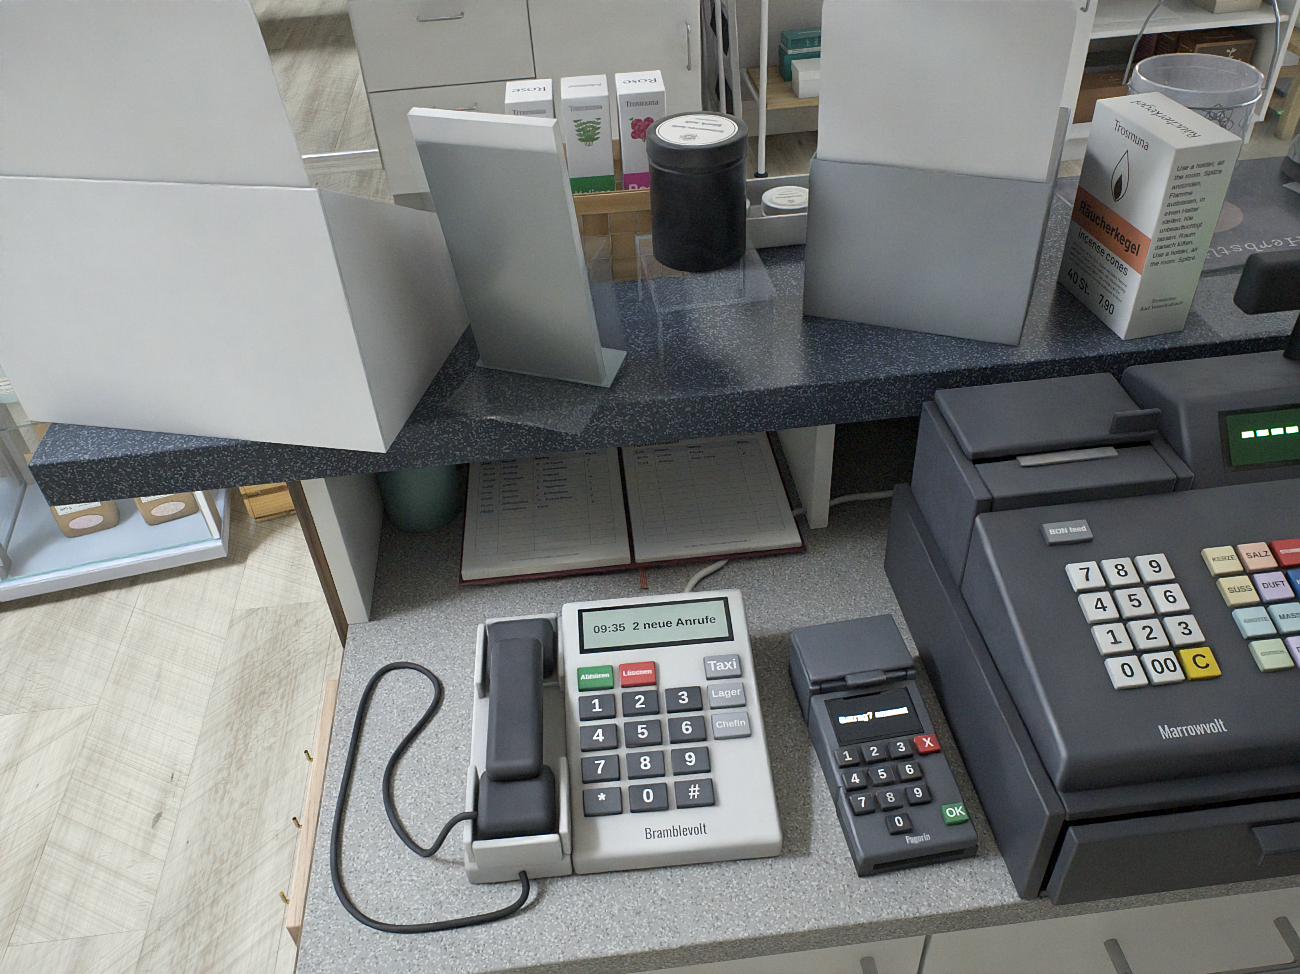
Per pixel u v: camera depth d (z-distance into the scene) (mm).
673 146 737
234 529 2272
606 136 856
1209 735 609
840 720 742
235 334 701
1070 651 643
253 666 1964
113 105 608
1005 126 709
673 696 754
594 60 3196
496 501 982
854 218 790
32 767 1811
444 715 812
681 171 746
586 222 873
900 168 754
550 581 920
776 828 695
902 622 861
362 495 920
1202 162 718
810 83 3386
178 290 687
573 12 3104
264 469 777
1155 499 708
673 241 784
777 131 3829
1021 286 773
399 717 813
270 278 665
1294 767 624
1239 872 648
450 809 747
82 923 1582
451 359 833
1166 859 629
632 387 789
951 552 755
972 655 706
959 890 680
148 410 763
